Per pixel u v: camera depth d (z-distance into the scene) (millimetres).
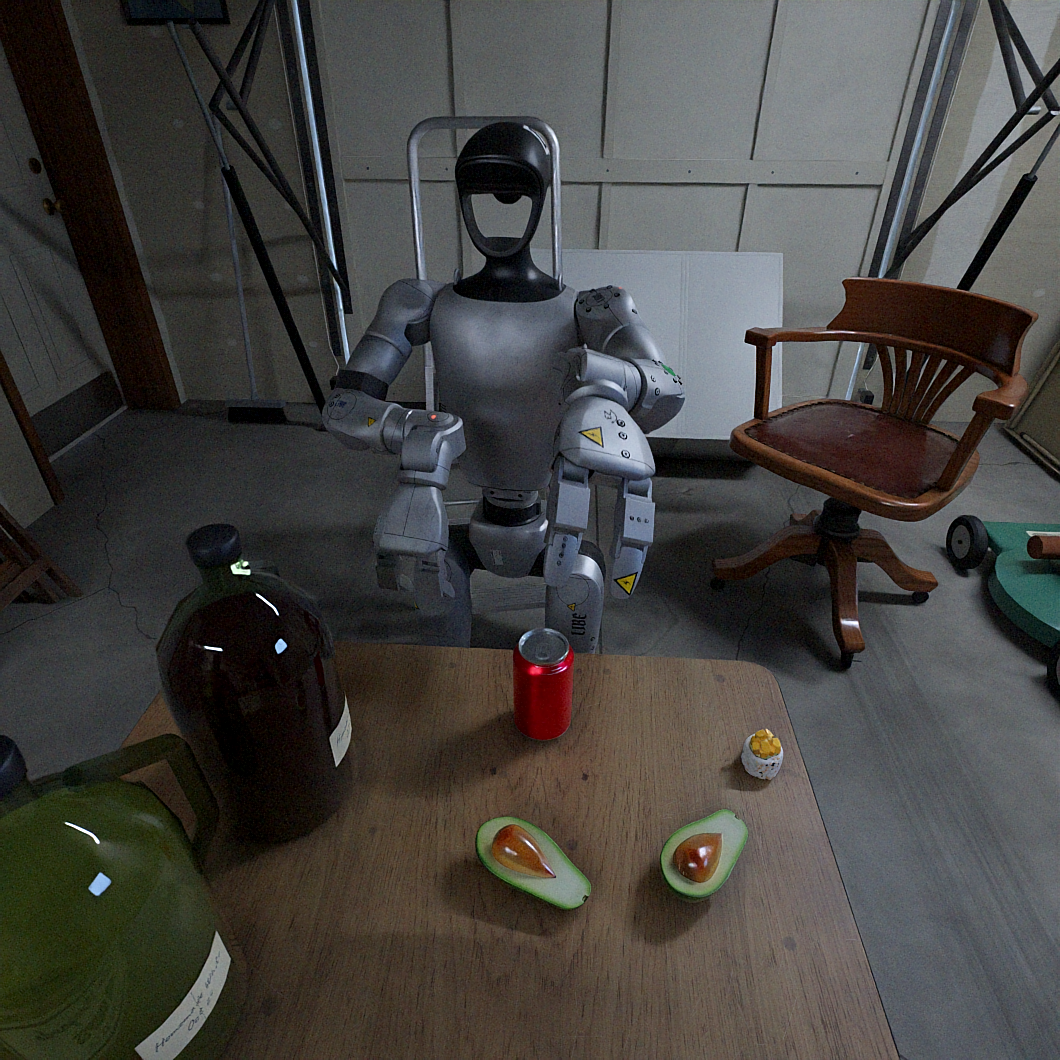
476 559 1138
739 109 2656
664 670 853
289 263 3056
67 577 2079
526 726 745
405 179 2851
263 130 2772
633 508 541
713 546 2371
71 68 2583
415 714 793
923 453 1743
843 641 1826
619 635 1987
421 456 790
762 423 1931
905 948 1269
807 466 1708
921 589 2058
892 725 1711
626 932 590
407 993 550
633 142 2741
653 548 2360
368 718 788
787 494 2673
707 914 603
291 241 3003
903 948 1269
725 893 618
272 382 3379
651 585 2186
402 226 2974
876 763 1615
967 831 1468
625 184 2826
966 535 2212
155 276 3128
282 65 2644
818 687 1818
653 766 733
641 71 2610
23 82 2603
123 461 2891
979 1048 1138
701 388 2604
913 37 2498
